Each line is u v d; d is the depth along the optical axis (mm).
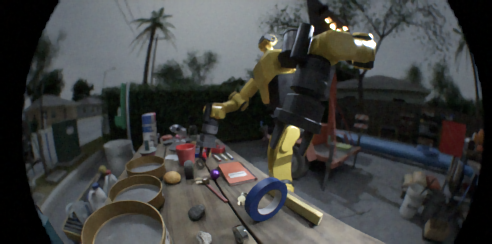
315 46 243
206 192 445
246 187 496
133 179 378
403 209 772
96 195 359
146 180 408
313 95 264
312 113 276
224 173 574
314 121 281
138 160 544
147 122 696
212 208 366
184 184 477
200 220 309
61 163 758
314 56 253
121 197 302
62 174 579
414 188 799
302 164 1854
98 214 132
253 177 551
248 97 950
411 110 3162
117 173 788
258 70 671
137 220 200
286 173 771
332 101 2051
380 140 3055
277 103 650
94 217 117
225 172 584
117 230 144
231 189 478
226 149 944
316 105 272
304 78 254
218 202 397
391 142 2741
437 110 1961
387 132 4265
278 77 600
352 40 228
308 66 250
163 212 307
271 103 668
